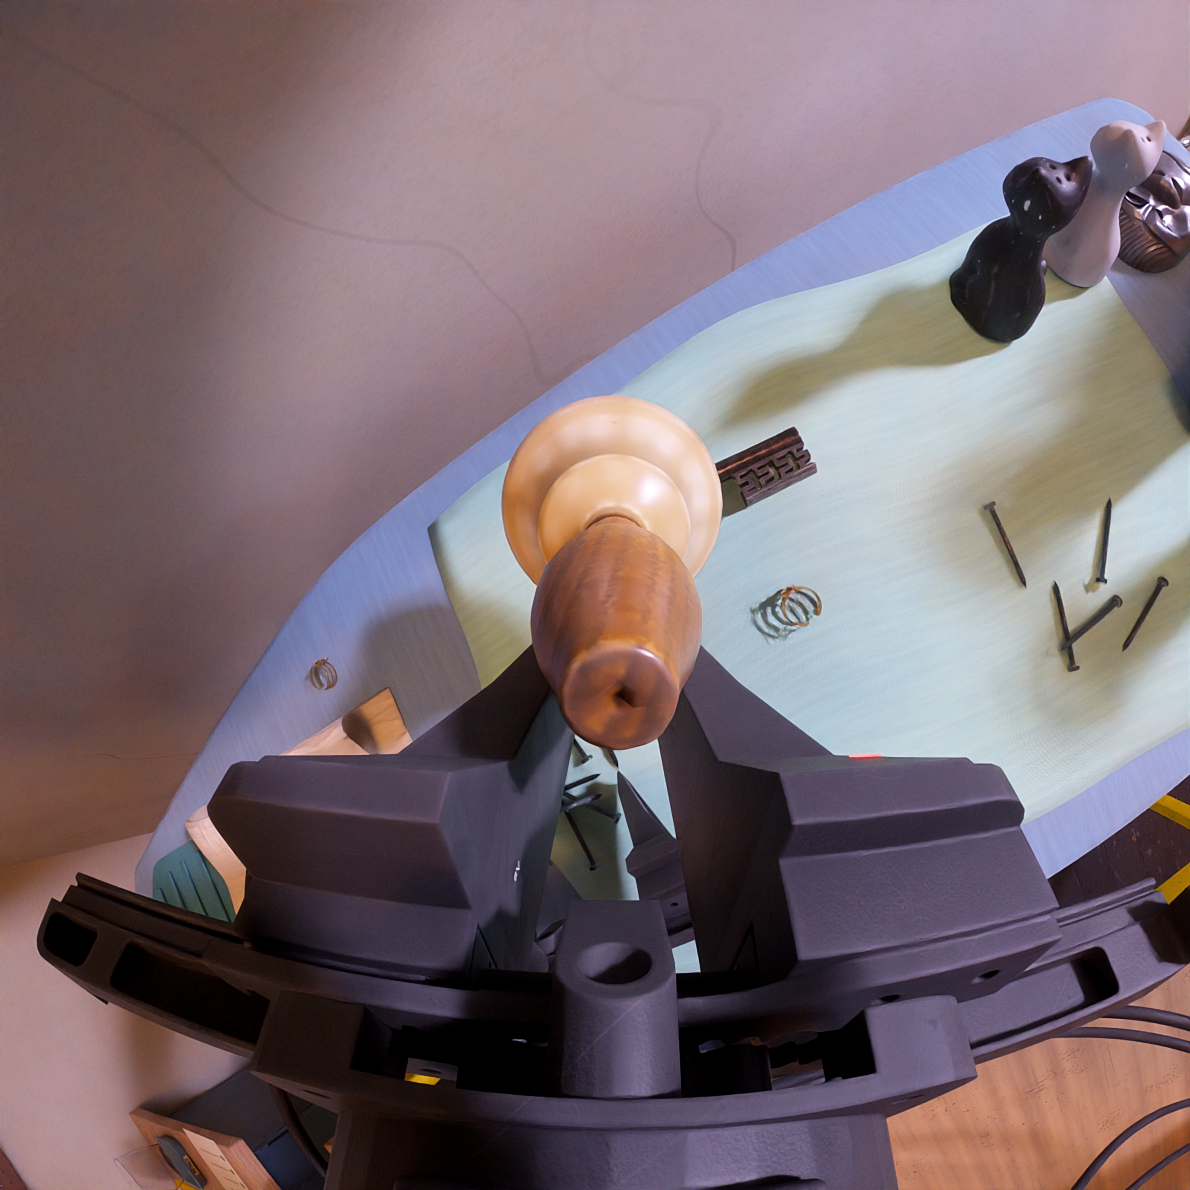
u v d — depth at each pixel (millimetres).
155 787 814
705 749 78
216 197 163
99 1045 670
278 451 328
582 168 245
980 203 239
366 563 351
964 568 241
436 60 157
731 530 279
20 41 57
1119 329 212
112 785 684
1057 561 225
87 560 292
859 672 255
